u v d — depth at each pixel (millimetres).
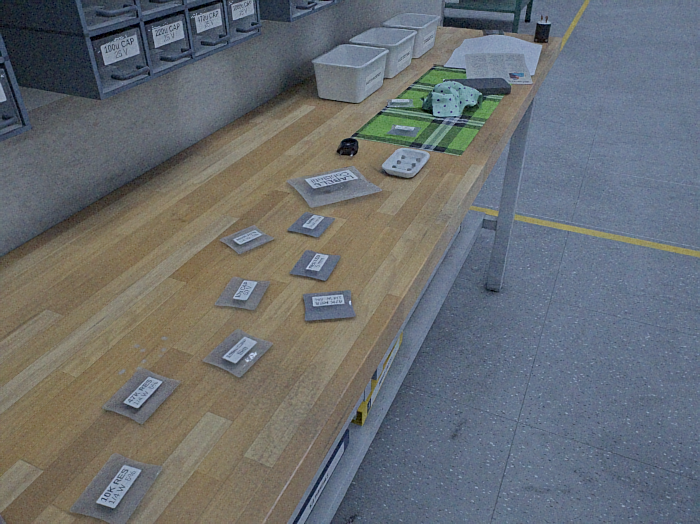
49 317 631
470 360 1841
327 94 1215
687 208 2656
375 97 1237
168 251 740
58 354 583
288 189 882
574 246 2394
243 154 992
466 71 1378
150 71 680
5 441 494
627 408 1674
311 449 489
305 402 529
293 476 465
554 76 4356
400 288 672
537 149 3224
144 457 480
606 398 1706
